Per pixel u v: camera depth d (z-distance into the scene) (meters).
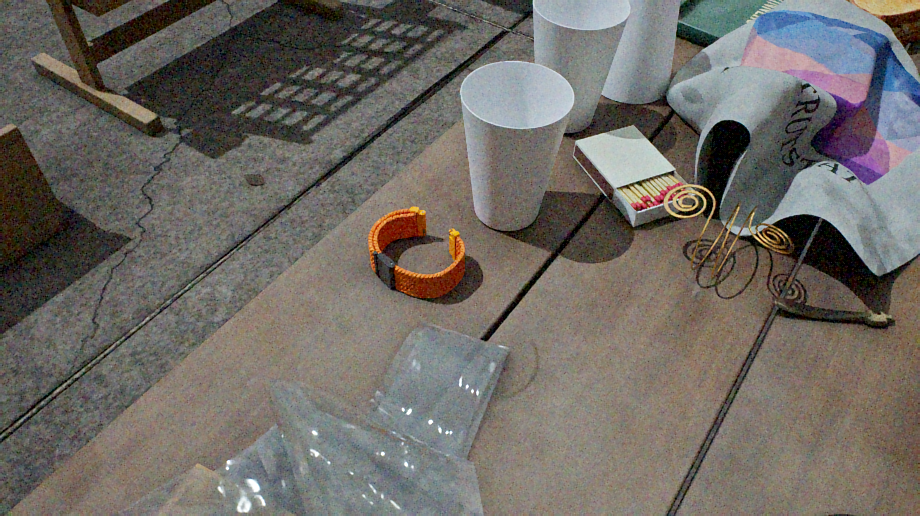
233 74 1.896
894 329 0.453
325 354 0.430
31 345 1.313
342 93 1.850
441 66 1.943
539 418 0.405
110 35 1.749
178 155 1.673
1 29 2.015
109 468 0.379
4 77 1.865
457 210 0.515
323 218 1.548
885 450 0.397
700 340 0.444
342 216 1.552
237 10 2.108
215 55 1.952
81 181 1.606
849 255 0.495
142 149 1.684
